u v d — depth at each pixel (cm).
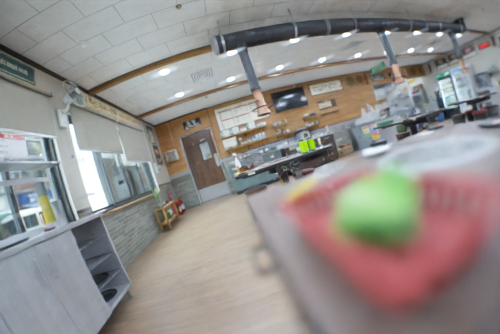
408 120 244.1
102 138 266.3
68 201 174.3
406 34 381.0
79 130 212.1
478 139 44.7
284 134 623.1
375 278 11.3
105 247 151.5
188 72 334.7
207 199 607.4
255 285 135.2
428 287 11.8
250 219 299.4
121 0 134.4
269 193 76.0
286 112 620.4
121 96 315.0
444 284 12.5
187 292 147.5
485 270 11.1
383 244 20.5
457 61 545.1
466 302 9.8
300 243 30.5
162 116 513.4
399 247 20.1
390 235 19.1
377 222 22.7
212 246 236.3
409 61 636.6
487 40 404.8
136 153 383.7
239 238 237.1
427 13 282.9
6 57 104.1
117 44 189.7
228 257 194.2
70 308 84.3
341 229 24.0
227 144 573.3
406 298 11.7
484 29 365.7
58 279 85.1
